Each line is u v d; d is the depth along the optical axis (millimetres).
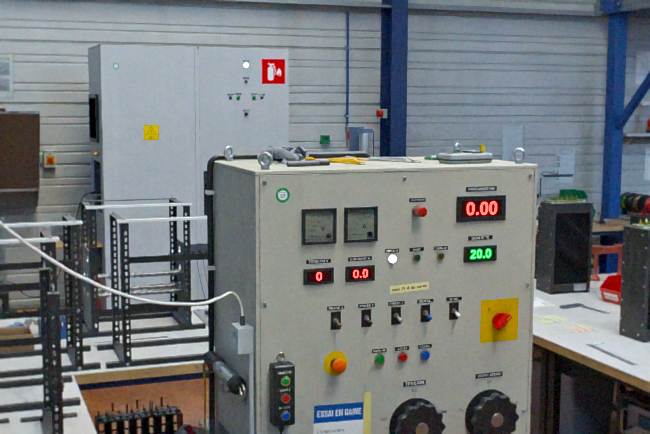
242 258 2610
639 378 3433
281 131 6623
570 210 4871
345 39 7794
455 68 8176
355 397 2641
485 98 8311
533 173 2760
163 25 7270
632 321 3976
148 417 4315
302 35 7664
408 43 7995
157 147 6333
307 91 7731
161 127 6327
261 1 7409
